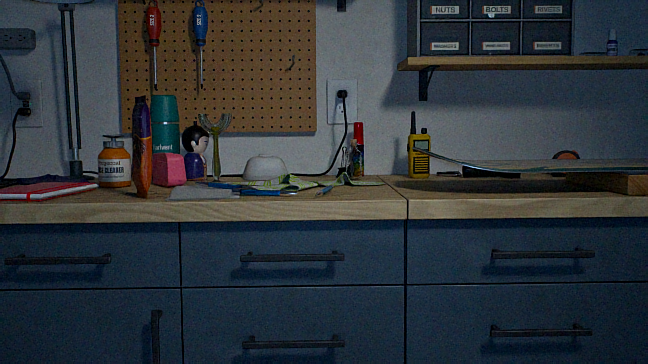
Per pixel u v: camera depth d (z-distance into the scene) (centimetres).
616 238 123.8
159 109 161.2
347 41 174.0
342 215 119.8
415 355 125.0
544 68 170.3
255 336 124.0
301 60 171.8
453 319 124.5
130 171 148.8
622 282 125.0
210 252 122.4
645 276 124.6
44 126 174.3
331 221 122.4
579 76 176.2
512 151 177.6
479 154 177.5
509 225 123.1
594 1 174.5
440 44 158.1
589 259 124.1
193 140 160.5
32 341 123.1
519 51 159.4
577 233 123.6
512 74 175.7
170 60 171.1
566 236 123.6
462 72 175.4
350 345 124.5
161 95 161.4
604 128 177.6
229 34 170.8
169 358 124.0
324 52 174.1
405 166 177.3
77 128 166.8
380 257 123.2
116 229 121.6
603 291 124.7
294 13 170.7
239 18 170.5
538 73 175.9
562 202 120.4
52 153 175.0
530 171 123.0
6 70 162.1
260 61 171.6
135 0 169.5
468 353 125.2
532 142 177.5
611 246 123.9
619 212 120.8
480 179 159.7
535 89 176.2
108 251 121.9
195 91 171.9
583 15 174.7
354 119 175.4
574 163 135.0
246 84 172.1
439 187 141.2
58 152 175.0
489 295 124.3
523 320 124.8
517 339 125.1
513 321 124.8
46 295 122.4
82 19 172.0
